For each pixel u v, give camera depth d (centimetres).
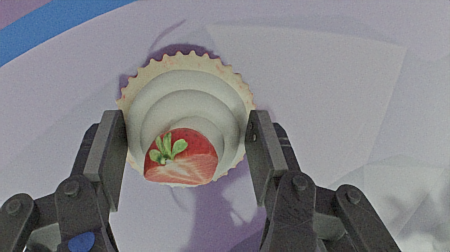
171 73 9.9
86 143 8.7
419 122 19.9
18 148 13.5
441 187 26.0
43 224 6.5
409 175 23.4
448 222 31.2
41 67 11.5
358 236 7.6
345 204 8.2
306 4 13.1
